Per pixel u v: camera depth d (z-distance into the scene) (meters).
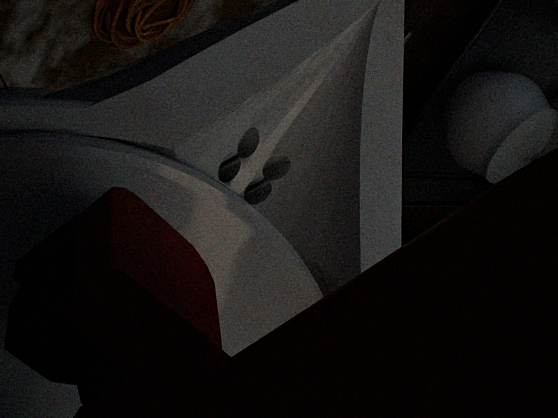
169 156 0.131
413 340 0.056
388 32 0.144
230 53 0.131
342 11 0.140
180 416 0.065
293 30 0.136
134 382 0.084
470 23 0.820
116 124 0.126
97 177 0.124
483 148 0.850
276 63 0.134
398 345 0.056
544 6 0.877
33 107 0.123
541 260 0.054
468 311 0.055
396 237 0.140
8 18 0.489
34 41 0.514
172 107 0.127
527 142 0.852
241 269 0.133
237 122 0.136
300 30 0.137
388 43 0.144
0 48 0.496
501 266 0.055
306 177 0.142
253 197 0.144
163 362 0.083
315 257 0.140
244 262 0.133
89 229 0.109
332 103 0.142
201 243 0.130
